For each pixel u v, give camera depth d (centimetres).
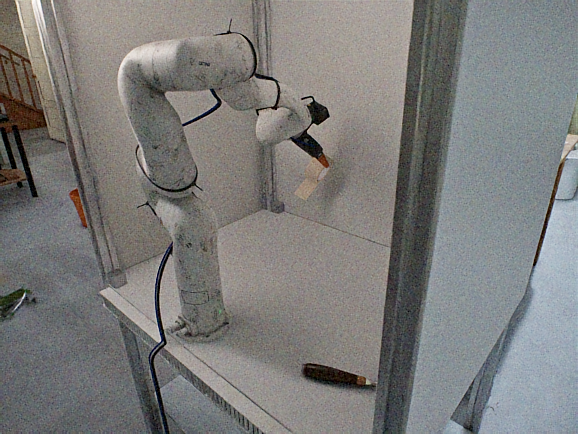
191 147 122.1
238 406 72.2
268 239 130.8
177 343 87.6
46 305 220.6
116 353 185.5
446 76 31.7
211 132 126.2
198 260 80.5
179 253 79.6
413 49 32.8
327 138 126.6
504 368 170.9
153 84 68.6
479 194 44.2
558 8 49.6
